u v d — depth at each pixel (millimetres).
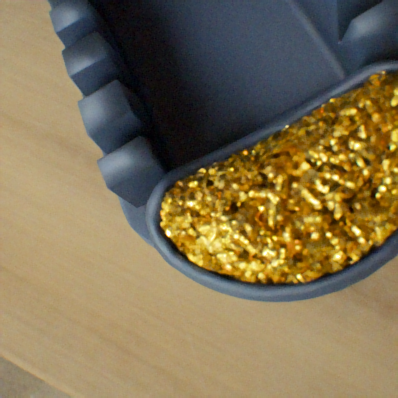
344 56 158
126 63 174
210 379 169
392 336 163
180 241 132
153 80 175
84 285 179
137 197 157
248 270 127
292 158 125
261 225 124
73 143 185
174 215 132
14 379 1125
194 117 172
